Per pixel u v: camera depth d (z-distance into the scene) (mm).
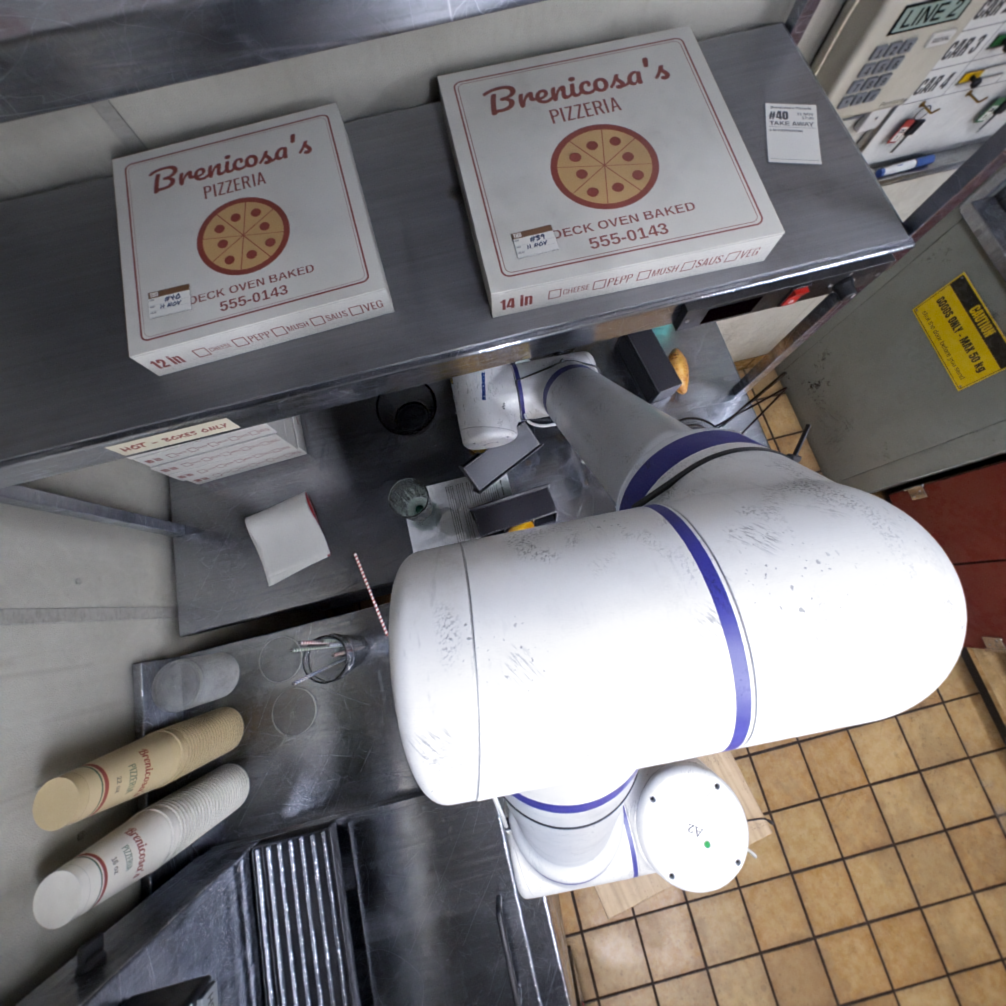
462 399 708
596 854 496
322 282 517
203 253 534
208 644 1026
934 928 1476
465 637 181
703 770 606
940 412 1345
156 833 636
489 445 750
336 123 576
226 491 993
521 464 983
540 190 538
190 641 973
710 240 511
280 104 623
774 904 1508
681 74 575
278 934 736
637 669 174
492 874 786
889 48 674
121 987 512
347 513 970
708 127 552
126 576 850
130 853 595
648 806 593
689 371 1023
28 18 205
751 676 175
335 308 521
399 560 941
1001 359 1162
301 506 954
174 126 617
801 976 1458
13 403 544
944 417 1337
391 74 621
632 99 568
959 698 1643
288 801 836
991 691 1541
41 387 548
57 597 710
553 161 548
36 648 661
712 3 635
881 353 1482
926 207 538
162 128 615
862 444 1640
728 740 188
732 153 541
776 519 199
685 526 205
